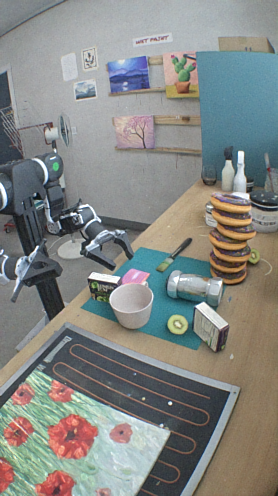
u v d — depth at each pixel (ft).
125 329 2.033
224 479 0.989
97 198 9.968
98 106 7.909
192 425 1.297
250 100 3.650
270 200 2.838
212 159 4.578
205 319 1.737
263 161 4.088
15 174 2.416
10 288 7.522
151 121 7.172
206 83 3.868
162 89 6.530
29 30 7.283
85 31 6.527
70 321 2.153
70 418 1.346
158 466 1.106
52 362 1.779
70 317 2.193
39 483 0.978
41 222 3.250
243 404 1.368
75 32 6.679
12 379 1.651
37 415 1.359
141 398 1.497
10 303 6.942
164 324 2.032
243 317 1.978
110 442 1.209
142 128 7.432
